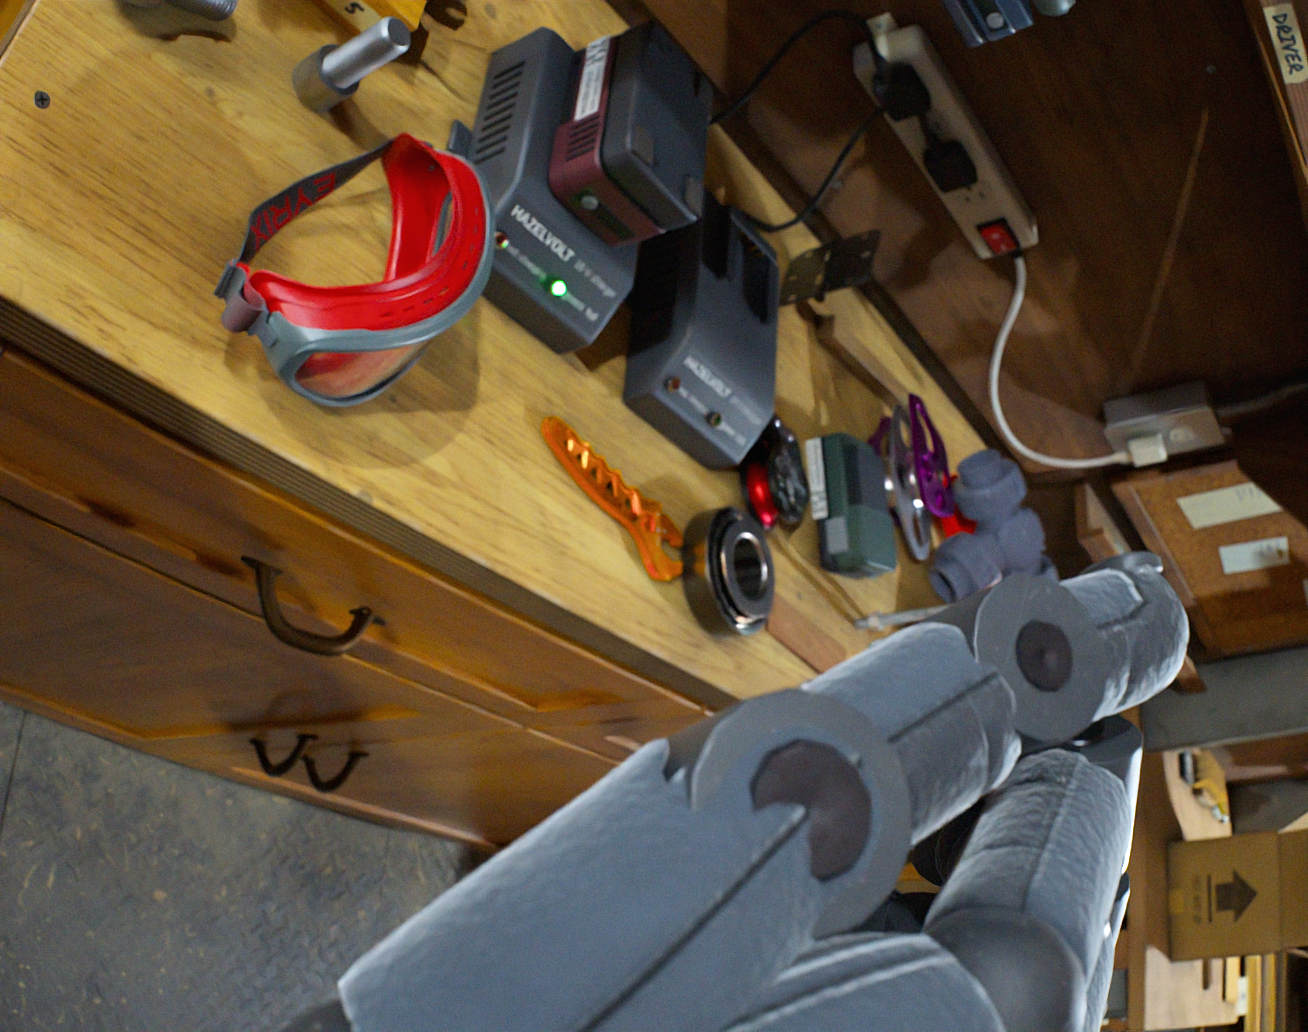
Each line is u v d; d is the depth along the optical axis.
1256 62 0.781
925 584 1.133
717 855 0.092
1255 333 1.106
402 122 0.607
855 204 0.996
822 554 0.934
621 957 0.084
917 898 0.181
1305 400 1.209
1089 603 0.125
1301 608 1.790
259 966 1.380
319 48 0.559
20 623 0.818
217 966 1.326
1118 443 1.258
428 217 0.584
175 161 0.472
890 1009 0.088
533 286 0.636
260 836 1.432
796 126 0.913
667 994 0.083
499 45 0.695
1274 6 0.484
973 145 0.869
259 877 1.415
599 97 0.625
